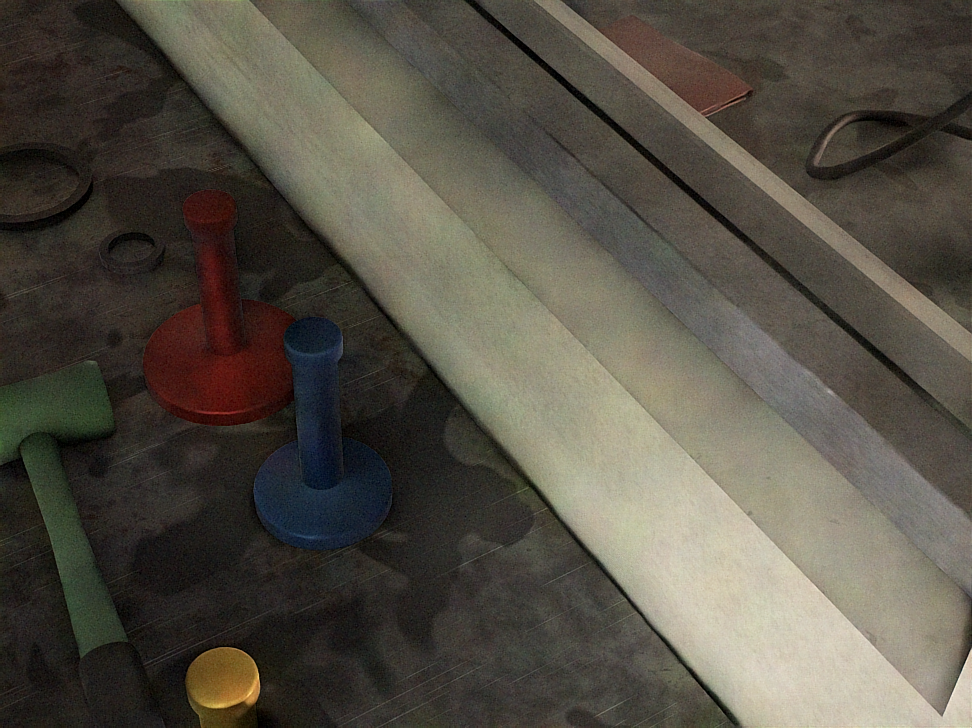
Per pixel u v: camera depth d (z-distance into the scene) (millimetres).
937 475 745
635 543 903
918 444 760
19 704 865
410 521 968
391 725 861
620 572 935
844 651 750
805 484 799
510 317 939
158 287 1121
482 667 891
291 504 956
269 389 1031
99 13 1386
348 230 1121
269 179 1231
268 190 1207
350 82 1053
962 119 1302
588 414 895
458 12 1037
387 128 1016
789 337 813
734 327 840
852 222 1198
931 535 756
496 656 897
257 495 964
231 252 985
